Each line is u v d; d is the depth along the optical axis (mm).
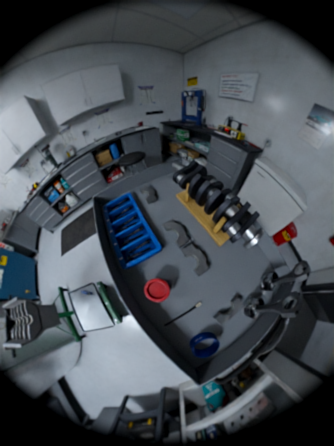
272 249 275
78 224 1329
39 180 838
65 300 591
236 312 205
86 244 1164
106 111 894
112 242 356
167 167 559
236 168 1021
